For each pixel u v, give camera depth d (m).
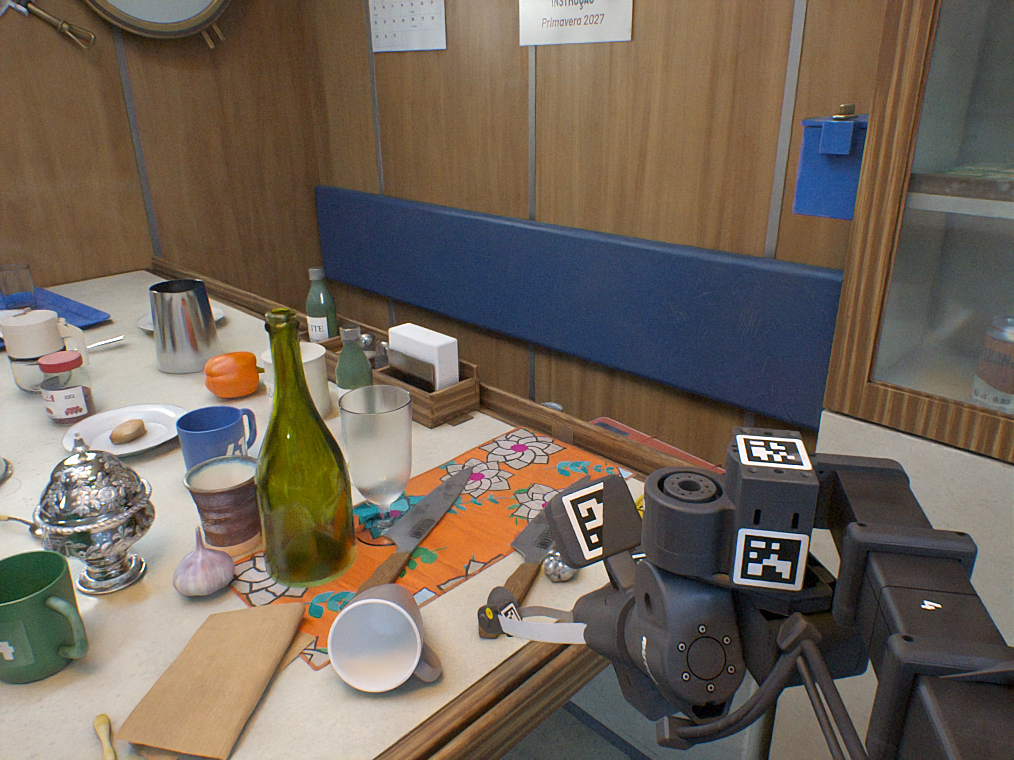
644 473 0.999
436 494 0.941
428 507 0.913
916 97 0.846
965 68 1.035
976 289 1.151
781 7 1.259
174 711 0.619
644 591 0.398
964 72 1.036
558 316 1.752
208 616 0.744
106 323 1.636
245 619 0.724
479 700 0.646
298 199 2.371
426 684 0.663
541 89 1.666
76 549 0.744
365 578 0.799
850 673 0.364
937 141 1.031
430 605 0.758
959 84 1.035
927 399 0.928
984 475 0.905
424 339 1.135
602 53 1.530
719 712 0.377
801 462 0.346
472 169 1.891
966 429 0.905
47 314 1.265
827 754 1.180
